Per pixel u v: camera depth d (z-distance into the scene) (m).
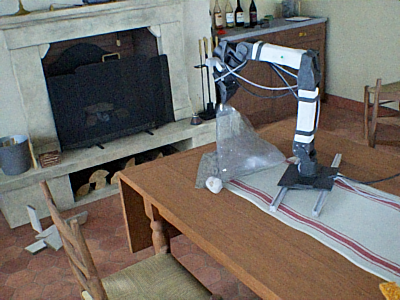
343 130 4.479
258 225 1.641
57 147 3.590
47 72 3.963
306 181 1.823
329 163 2.040
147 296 1.847
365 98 4.100
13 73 3.364
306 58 1.667
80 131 3.569
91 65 3.457
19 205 3.324
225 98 1.923
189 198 1.863
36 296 2.638
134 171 2.140
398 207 1.666
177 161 2.201
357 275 1.356
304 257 1.454
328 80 5.136
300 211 1.699
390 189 1.790
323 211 1.686
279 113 4.912
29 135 3.523
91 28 3.474
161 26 3.760
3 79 3.341
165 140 3.762
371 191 1.785
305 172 1.852
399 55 4.321
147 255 2.903
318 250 1.481
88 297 1.880
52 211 1.607
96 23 3.482
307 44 4.763
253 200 1.801
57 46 3.945
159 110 3.863
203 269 2.728
